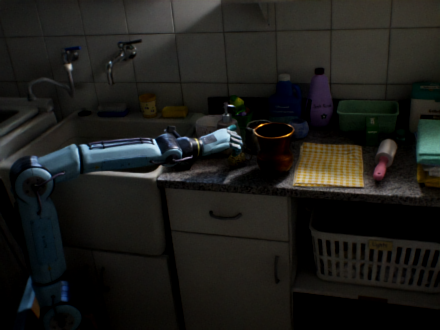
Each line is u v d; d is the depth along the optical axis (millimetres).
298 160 1618
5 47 2234
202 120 1829
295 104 1824
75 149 1324
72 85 2149
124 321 1981
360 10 1751
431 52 1746
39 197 1288
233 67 1975
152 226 1708
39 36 2160
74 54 2139
